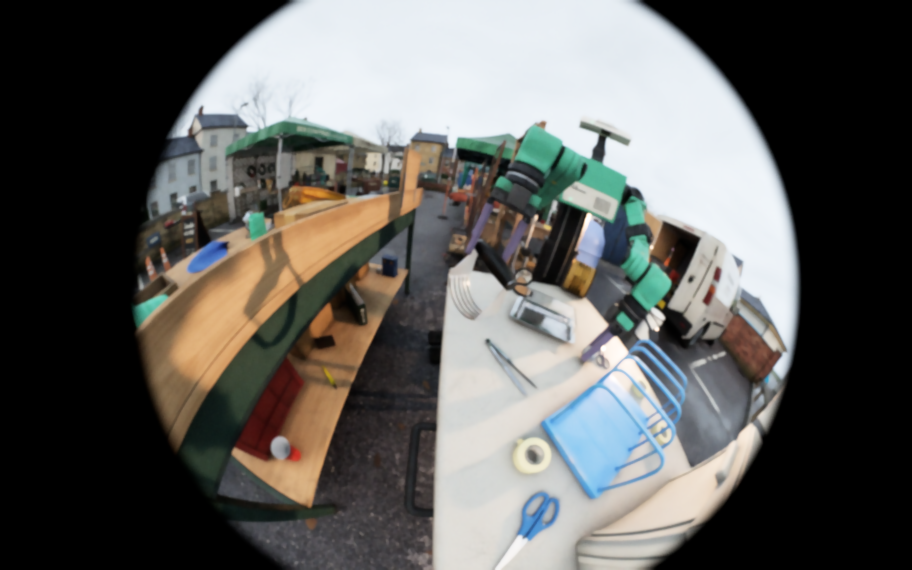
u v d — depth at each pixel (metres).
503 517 0.123
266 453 0.245
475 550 0.080
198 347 0.067
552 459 0.199
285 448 0.301
